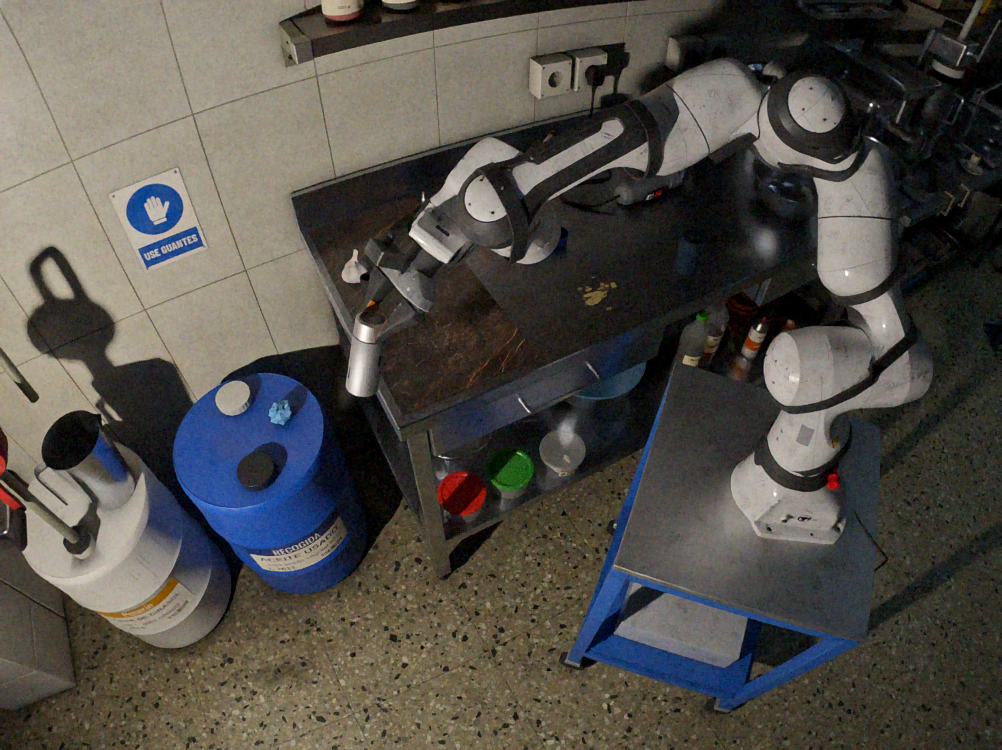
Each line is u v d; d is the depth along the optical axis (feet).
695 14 4.576
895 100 5.044
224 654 4.915
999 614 4.882
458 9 3.200
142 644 4.894
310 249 4.106
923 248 7.152
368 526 5.820
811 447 2.582
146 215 3.590
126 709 4.464
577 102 4.726
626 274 3.932
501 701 4.748
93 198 3.305
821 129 1.993
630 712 4.654
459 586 5.437
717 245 4.144
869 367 2.206
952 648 4.717
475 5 3.230
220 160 3.627
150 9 2.733
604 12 4.200
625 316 3.688
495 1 3.278
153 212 3.605
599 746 4.470
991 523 5.563
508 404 3.708
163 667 4.772
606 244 4.128
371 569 5.531
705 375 3.760
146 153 3.315
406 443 3.584
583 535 5.764
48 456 3.491
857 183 2.136
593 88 4.409
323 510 4.513
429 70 3.924
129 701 4.517
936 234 7.588
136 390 4.509
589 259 4.025
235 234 4.069
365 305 2.921
